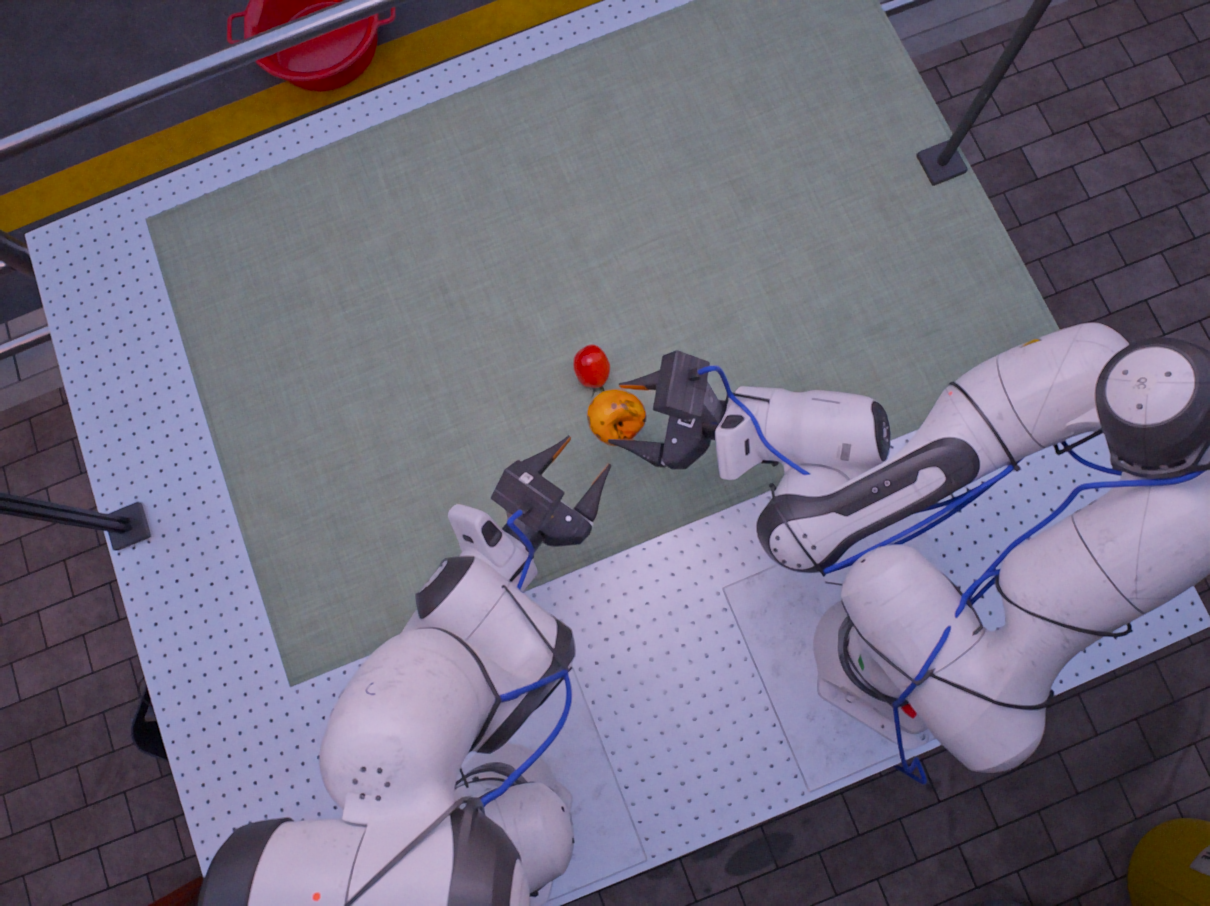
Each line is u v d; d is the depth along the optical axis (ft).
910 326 4.348
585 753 4.005
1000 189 7.321
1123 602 2.496
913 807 6.417
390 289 4.533
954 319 4.343
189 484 4.392
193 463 4.412
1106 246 7.175
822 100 4.614
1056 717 6.484
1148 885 5.920
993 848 6.331
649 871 6.429
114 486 4.411
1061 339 2.782
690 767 4.003
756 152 4.575
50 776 6.790
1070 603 2.553
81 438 4.471
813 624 4.063
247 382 4.476
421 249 4.568
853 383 4.307
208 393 4.476
